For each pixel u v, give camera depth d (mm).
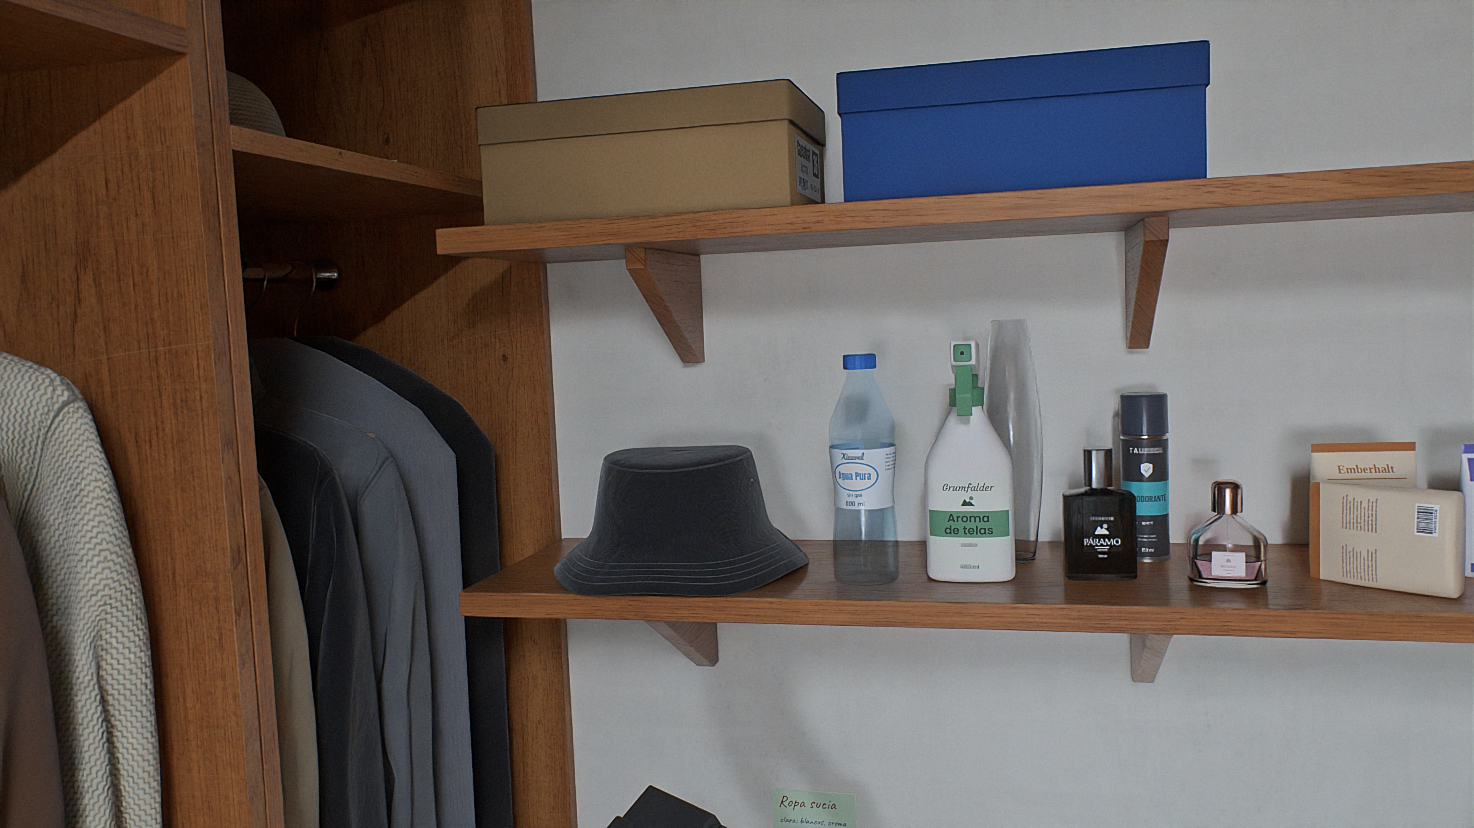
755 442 1327
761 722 1356
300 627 960
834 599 1042
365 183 1052
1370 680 1189
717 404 1334
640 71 1320
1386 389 1161
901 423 1284
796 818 1355
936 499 1082
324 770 1022
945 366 1266
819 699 1336
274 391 1242
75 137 815
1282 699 1212
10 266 839
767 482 1328
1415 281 1145
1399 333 1153
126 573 772
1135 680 1216
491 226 1090
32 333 839
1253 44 1162
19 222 833
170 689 838
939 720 1304
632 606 1090
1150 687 1244
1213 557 1021
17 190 831
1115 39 1193
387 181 1044
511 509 1388
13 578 695
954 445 1075
